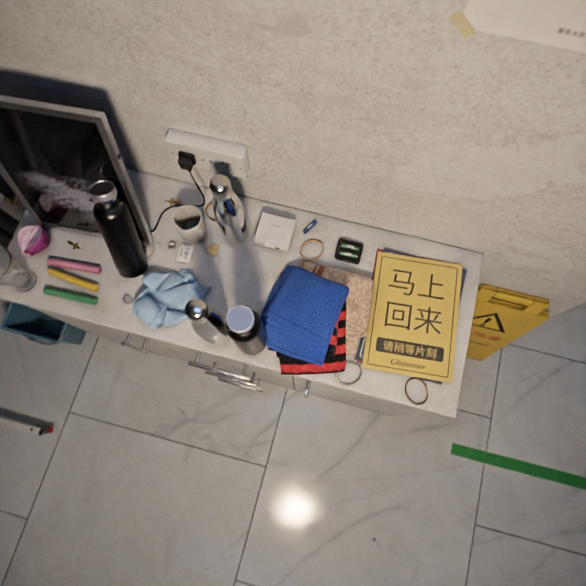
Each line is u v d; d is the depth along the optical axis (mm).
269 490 1774
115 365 1900
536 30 570
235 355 1111
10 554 1714
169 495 1769
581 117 683
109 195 960
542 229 1006
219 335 1010
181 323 1132
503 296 1366
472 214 1022
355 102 777
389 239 1192
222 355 1111
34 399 1863
